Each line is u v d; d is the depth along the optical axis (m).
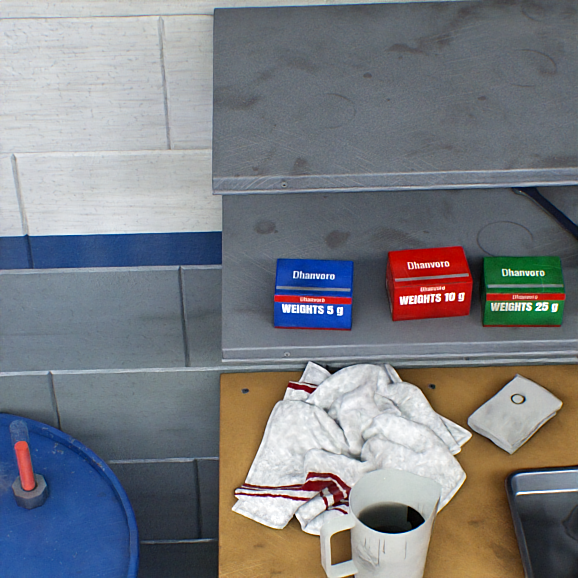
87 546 2.402
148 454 2.773
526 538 2.373
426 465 2.455
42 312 2.534
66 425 2.719
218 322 2.555
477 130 1.948
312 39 2.084
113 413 2.700
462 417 2.543
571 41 2.067
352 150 1.928
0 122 2.276
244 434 2.528
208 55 2.201
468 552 2.362
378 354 2.108
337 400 2.528
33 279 2.484
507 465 2.474
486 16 2.109
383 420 2.486
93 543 2.405
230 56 2.063
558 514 2.403
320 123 1.965
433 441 2.456
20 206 2.386
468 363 2.629
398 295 2.093
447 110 1.977
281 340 2.106
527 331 2.108
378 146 1.932
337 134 1.949
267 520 2.401
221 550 2.373
